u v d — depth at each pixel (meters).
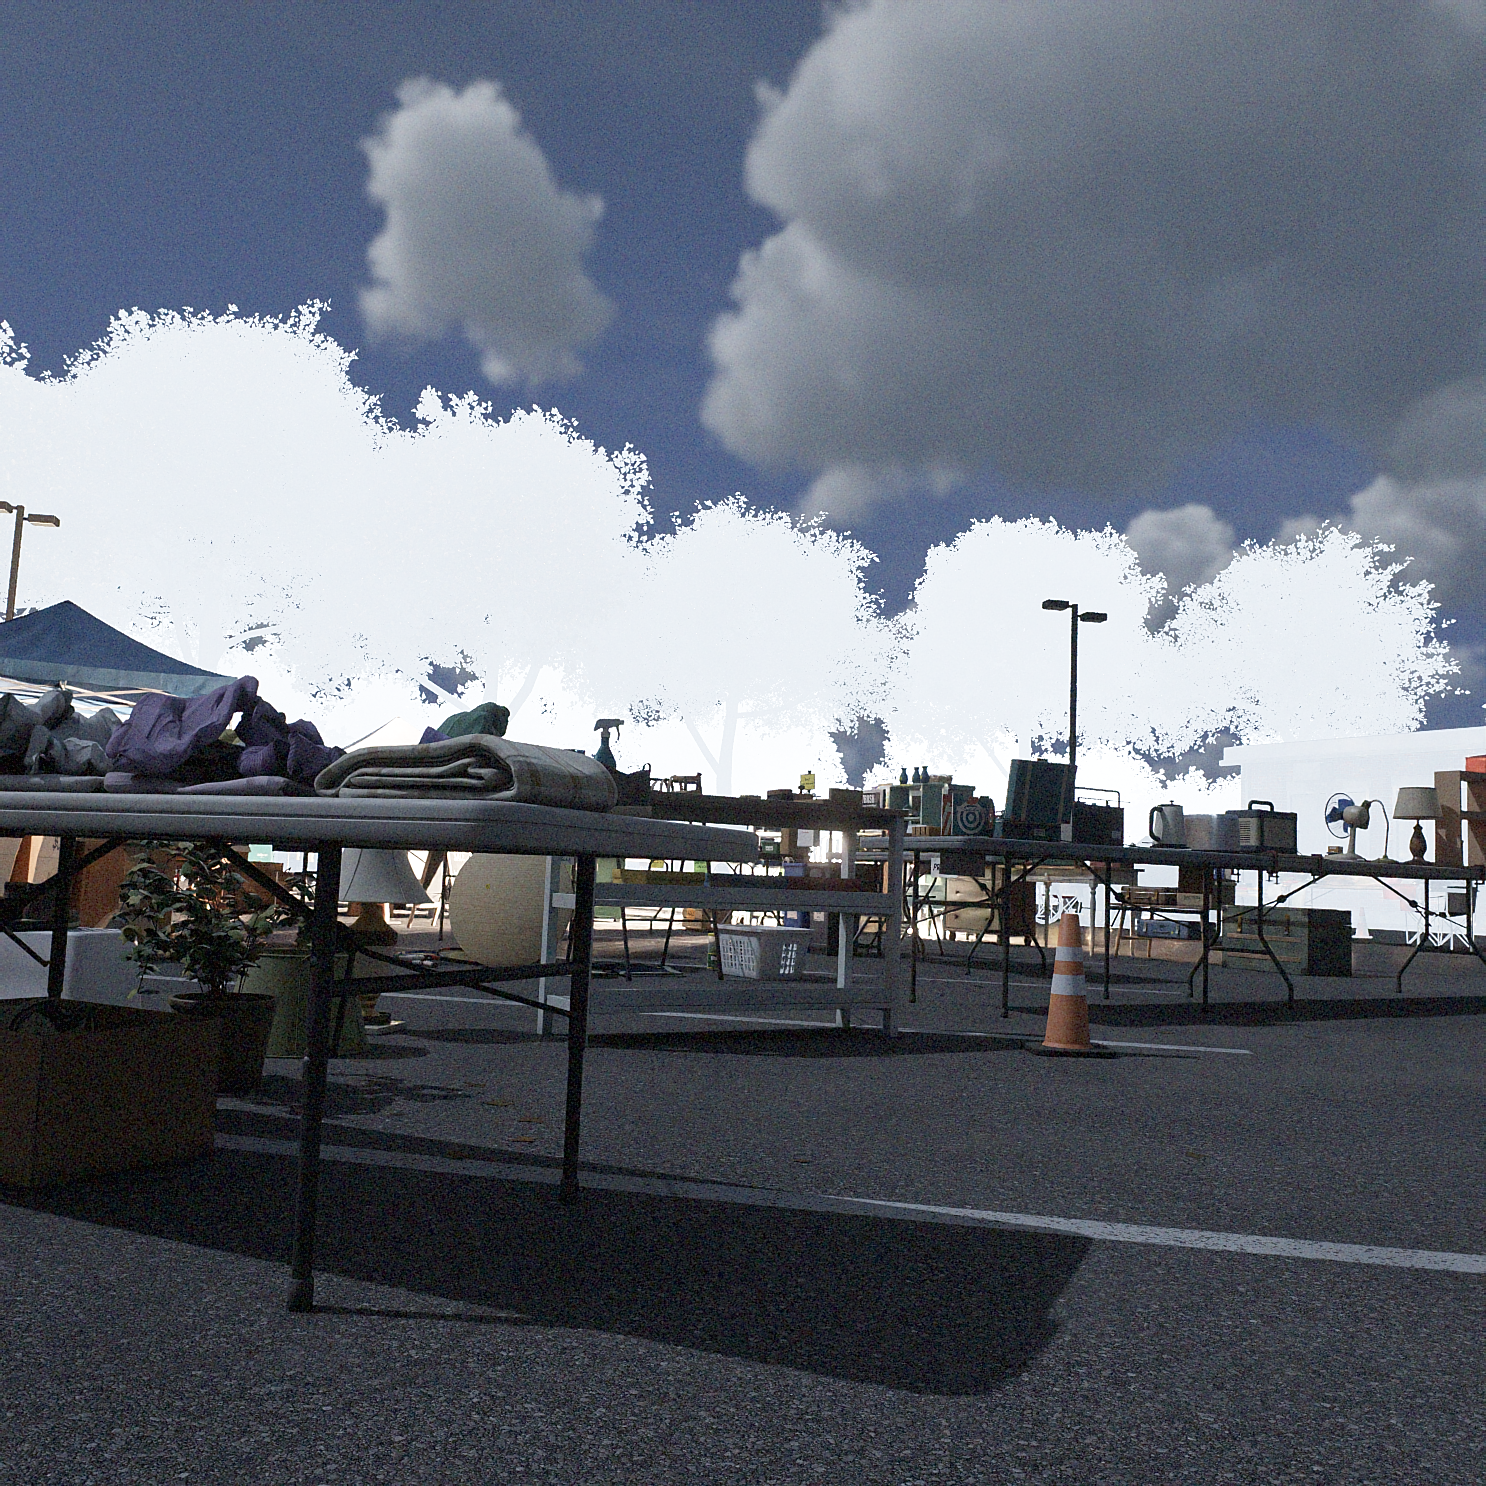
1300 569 42.034
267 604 41.229
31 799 1.735
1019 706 49.790
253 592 41.021
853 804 4.570
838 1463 1.201
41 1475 1.102
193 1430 1.207
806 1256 1.868
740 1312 1.614
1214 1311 1.685
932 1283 1.763
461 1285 1.671
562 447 41.267
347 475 42.210
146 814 1.648
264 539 40.790
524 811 1.471
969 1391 1.387
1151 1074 3.895
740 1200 2.179
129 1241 1.789
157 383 39.982
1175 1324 1.628
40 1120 2.045
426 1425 1.245
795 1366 1.441
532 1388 1.347
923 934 14.216
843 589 47.854
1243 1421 1.330
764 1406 1.327
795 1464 1.196
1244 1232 2.091
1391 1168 2.634
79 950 3.669
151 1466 1.130
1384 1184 2.482
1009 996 6.519
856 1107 3.128
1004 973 5.455
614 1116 2.884
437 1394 1.320
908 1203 2.204
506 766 1.543
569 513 40.057
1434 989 8.268
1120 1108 3.259
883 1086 3.469
